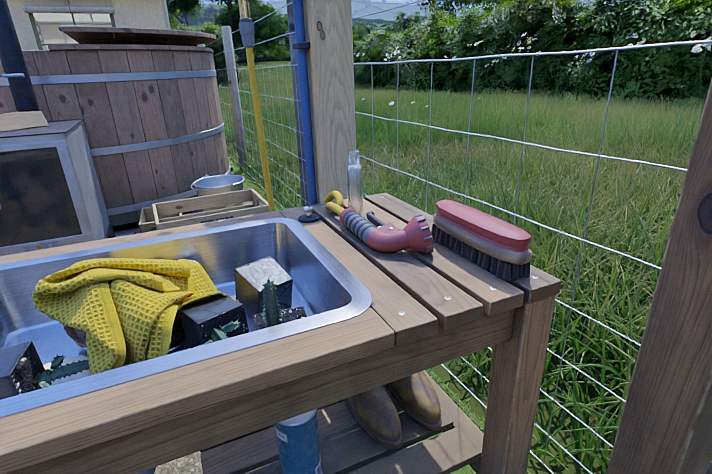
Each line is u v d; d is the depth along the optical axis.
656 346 0.446
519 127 4.074
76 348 0.641
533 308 0.571
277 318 0.526
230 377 0.413
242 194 2.251
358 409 0.785
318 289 0.675
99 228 1.890
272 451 0.755
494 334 0.582
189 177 2.620
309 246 0.704
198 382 0.408
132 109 2.266
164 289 0.596
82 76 2.088
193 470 0.960
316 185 1.160
